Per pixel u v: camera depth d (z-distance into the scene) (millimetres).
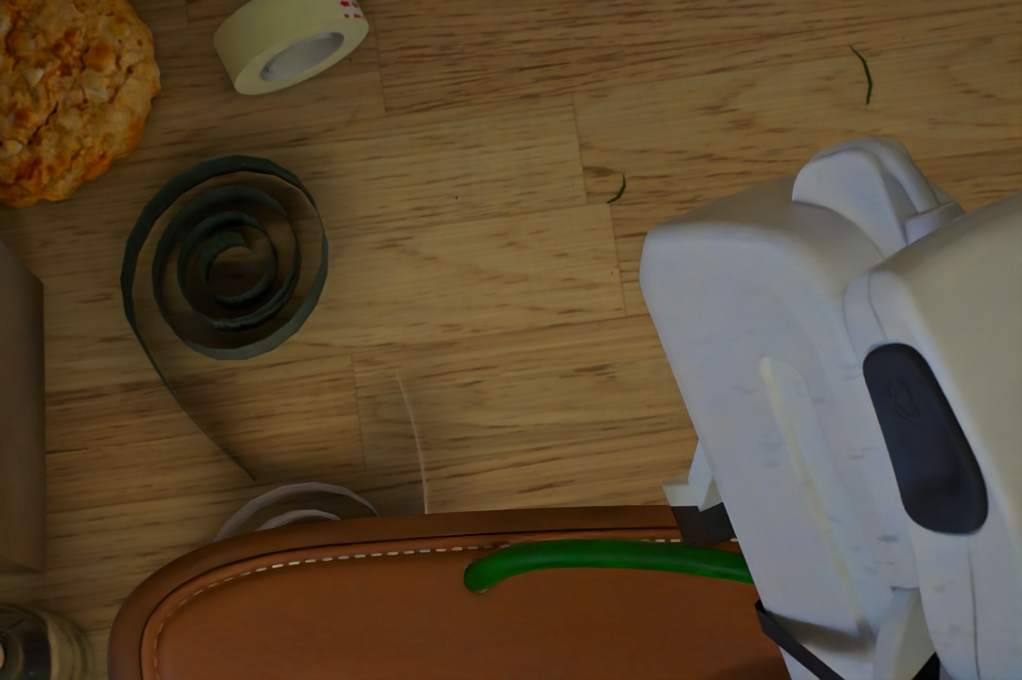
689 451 881
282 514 880
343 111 908
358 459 883
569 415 885
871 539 423
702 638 539
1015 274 362
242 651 511
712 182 900
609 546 508
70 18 892
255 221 881
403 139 906
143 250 899
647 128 905
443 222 899
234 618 512
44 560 875
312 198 876
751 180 900
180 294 896
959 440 355
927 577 373
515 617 529
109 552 878
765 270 421
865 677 446
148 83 897
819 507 441
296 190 903
